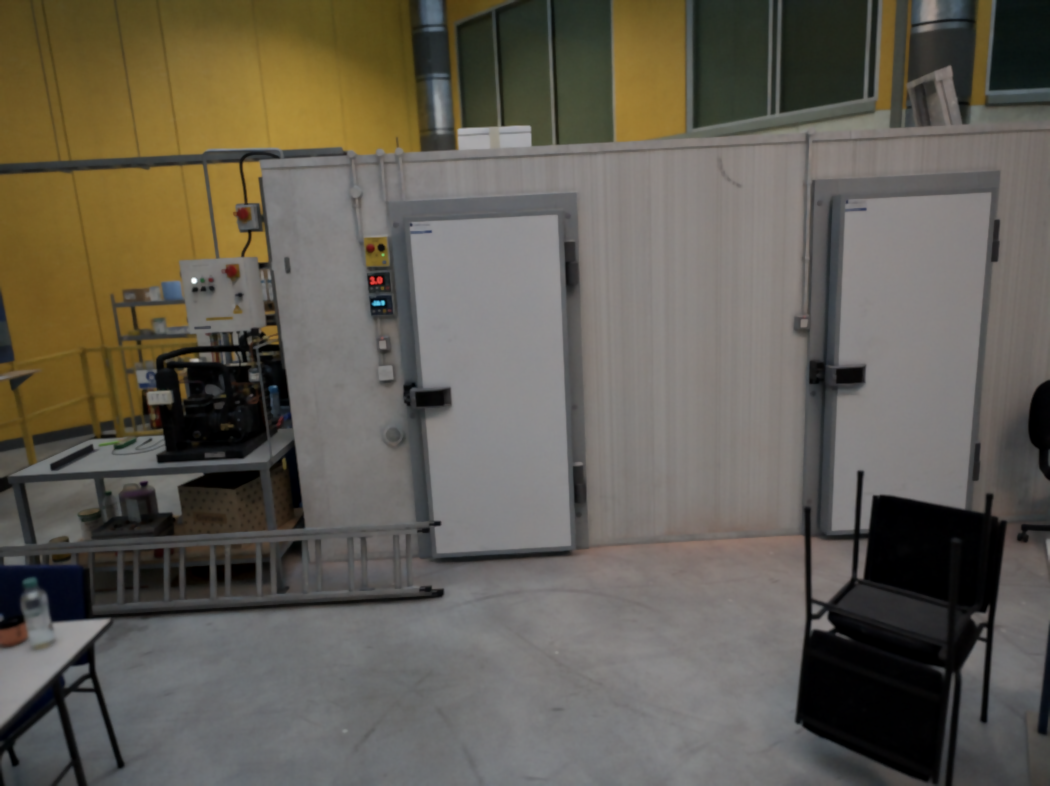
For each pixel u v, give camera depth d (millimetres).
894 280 3857
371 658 3211
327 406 4072
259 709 2883
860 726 2265
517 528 4104
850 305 3879
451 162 3809
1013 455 4234
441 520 4082
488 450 4002
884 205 3772
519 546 4128
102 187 7850
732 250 3942
